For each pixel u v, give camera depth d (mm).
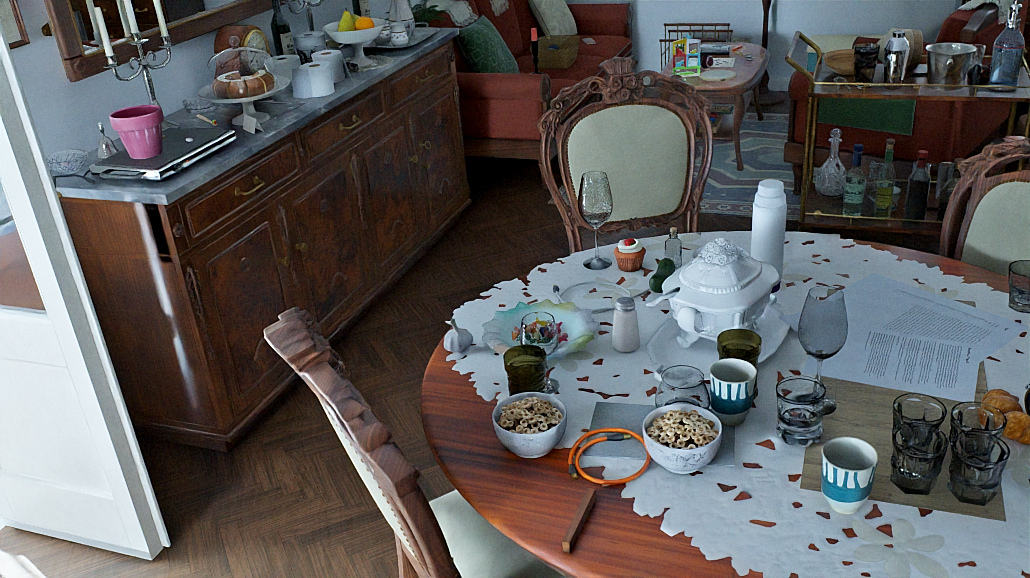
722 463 1543
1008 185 2154
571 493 1511
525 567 1754
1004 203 2152
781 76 6066
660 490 1500
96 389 2306
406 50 3847
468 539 1833
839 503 1401
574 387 1783
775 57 6024
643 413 1685
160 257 2650
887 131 4020
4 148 2016
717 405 1614
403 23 3892
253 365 3005
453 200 4379
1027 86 3120
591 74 5266
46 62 2743
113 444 2379
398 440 2993
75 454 2459
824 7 5784
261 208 2971
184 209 2631
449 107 4227
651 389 1759
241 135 2948
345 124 3395
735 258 1766
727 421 1628
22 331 2289
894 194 3584
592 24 6074
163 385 2905
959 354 1777
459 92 4704
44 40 2729
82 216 2682
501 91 4620
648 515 1451
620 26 6017
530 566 1756
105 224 2665
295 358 1455
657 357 1829
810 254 2210
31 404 2423
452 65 4223
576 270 2229
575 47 5347
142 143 2624
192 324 2732
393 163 3772
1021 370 1721
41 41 2719
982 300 1958
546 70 5307
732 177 4787
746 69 4915
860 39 4701
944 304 1952
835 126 4202
